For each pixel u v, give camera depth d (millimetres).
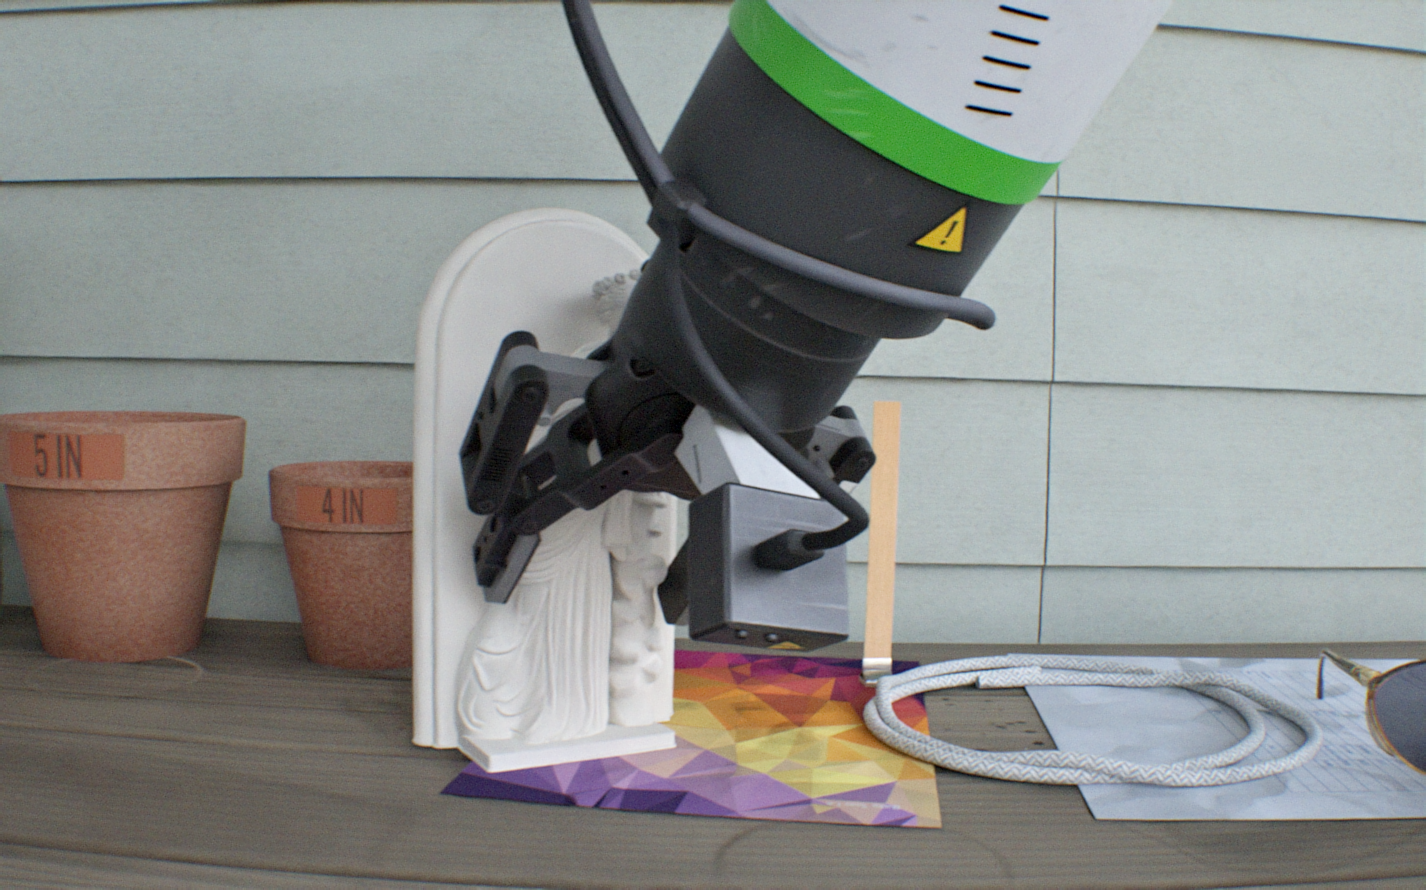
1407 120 703
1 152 691
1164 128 701
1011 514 710
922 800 426
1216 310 706
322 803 402
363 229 700
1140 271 706
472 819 396
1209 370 706
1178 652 663
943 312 349
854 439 445
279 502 575
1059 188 699
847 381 390
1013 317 705
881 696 529
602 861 367
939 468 709
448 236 700
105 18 692
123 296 697
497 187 701
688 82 697
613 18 697
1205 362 706
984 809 419
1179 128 701
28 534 554
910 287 344
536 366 385
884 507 583
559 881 352
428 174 694
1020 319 705
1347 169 702
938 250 338
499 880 351
